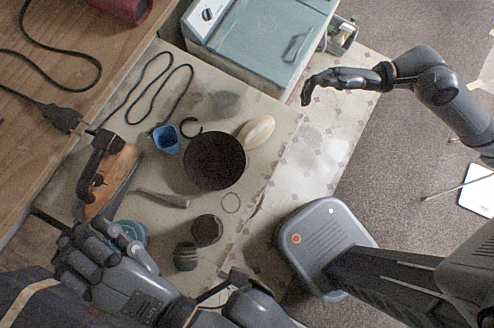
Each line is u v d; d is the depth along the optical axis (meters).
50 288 0.681
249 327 0.339
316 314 1.571
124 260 0.332
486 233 0.478
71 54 0.419
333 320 1.569
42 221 0.802
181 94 0.888
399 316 0.854
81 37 0.426
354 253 1.309
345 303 1.592
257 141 0.832
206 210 0.814
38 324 0.614
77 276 0.330
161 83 0.892
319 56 1.926
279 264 1.616
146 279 0.335
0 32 0.420
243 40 0.920
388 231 1.695
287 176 1.731
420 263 0.882
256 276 1.595
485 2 2.098
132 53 0.426
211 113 0.880
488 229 0.485
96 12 0.436
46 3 0.435
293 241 1.400
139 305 0.329
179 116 0.872
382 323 1.580
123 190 0.803
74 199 0.800
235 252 1.617
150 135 0.828
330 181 1.739
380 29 2.004
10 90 0.396
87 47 0.423
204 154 0.847
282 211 1.683
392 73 0.551
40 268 0.748
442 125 1.868
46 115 0.383
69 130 0.386
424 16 2.047
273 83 0.908
